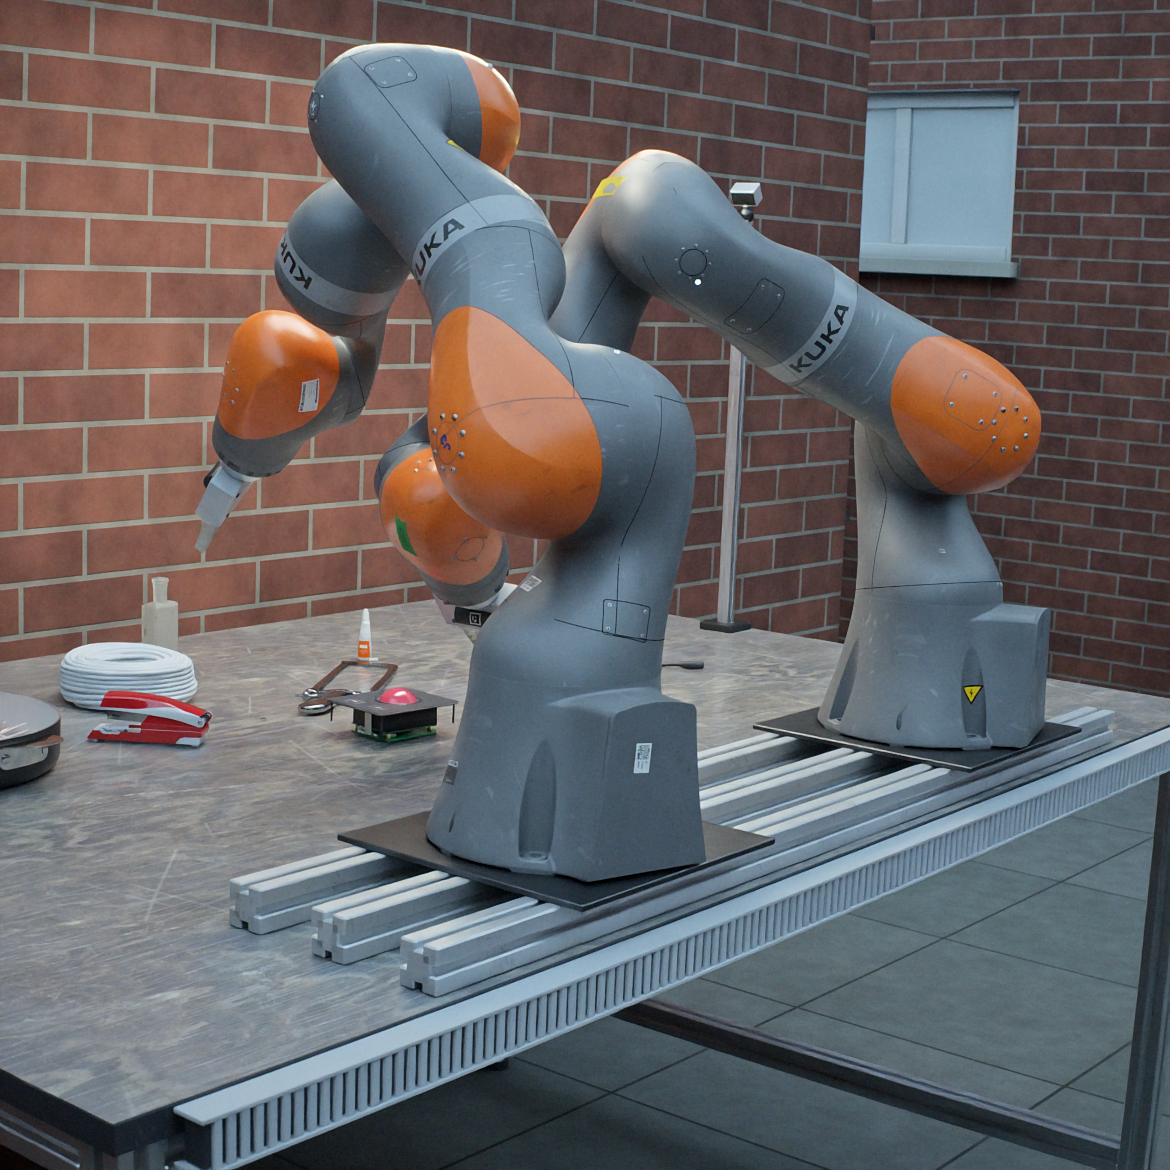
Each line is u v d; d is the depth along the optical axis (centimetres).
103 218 282.6
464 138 191.1
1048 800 224.9
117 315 286.9
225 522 308.1
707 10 385.6
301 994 151.1
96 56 277.6
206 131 294.9
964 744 220.7
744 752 218.6
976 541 227.7
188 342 297.8
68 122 275.6
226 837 192.0
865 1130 339.1
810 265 209.5
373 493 332.3
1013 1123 292.8
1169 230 639.5
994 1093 356.5
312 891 168.1
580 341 206.6
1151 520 653.7
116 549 292.3
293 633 300.7
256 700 253.4
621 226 201.4
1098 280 657.6
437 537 212.0
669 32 377.3
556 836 168.9
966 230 697.5
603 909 168.3
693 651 299.2
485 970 155.8
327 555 325.9
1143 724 259.2
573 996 158.3
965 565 223.0
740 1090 355.0
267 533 315.1
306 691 254.7
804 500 434.4
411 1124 335.0
